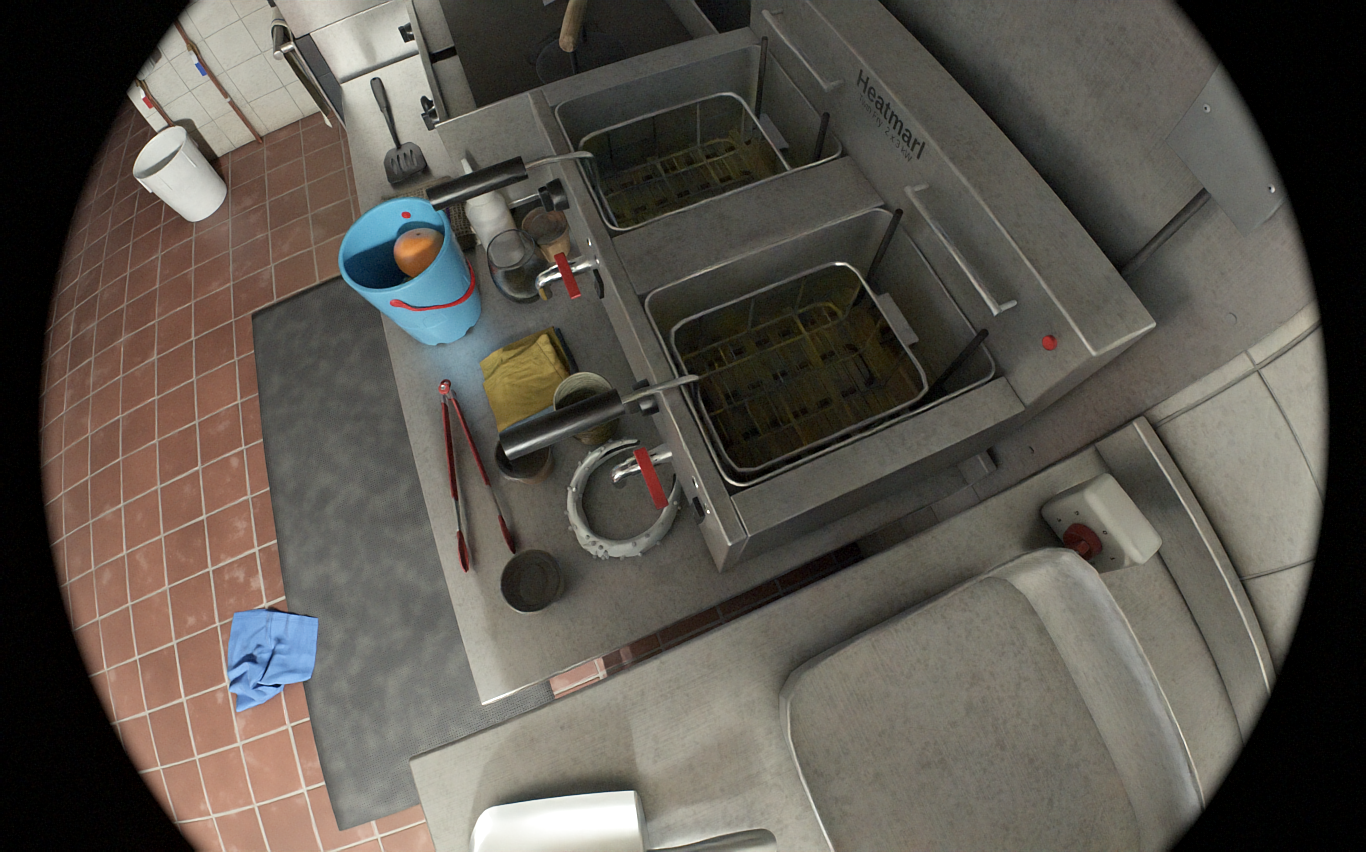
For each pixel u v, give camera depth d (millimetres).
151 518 1432
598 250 541
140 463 1493
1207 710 417
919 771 416
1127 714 382
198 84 1664
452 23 877
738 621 465
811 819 409
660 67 634
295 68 1201
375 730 1232
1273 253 301
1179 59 308
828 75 552
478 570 730
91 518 1432
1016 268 421
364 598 1342
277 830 1148
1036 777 409
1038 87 436
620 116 664
